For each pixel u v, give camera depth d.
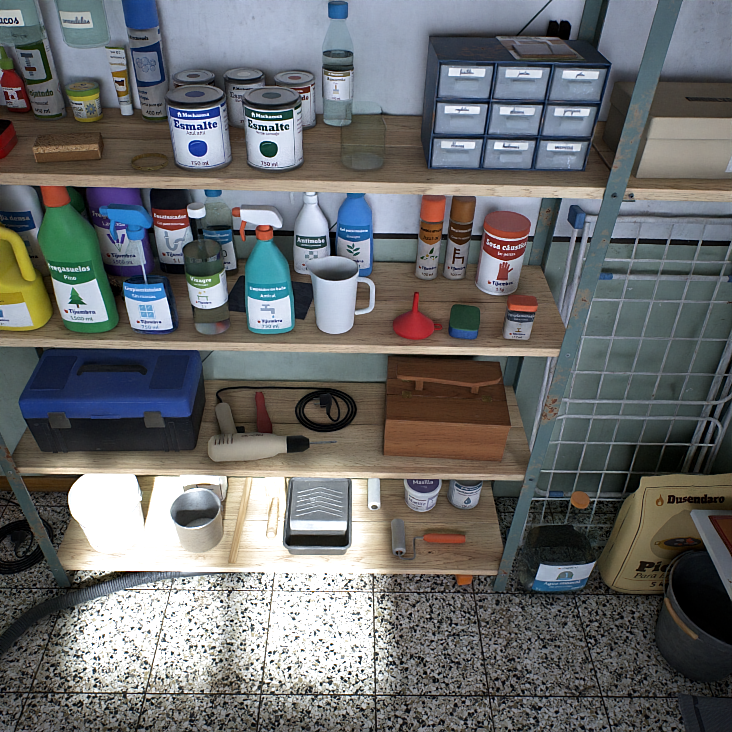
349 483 2.129
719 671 1.753
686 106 1.195
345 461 1.699
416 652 1.864
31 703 1.729
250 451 1.648
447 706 1.753
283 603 1.968
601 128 1.413
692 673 1.802
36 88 1.315
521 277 1.637
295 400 1.870
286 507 2.044
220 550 1.983
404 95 1.429
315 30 1.346
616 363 1.918
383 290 1.574
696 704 1.763
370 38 1.356
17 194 1.447
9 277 1.350
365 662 1.838
